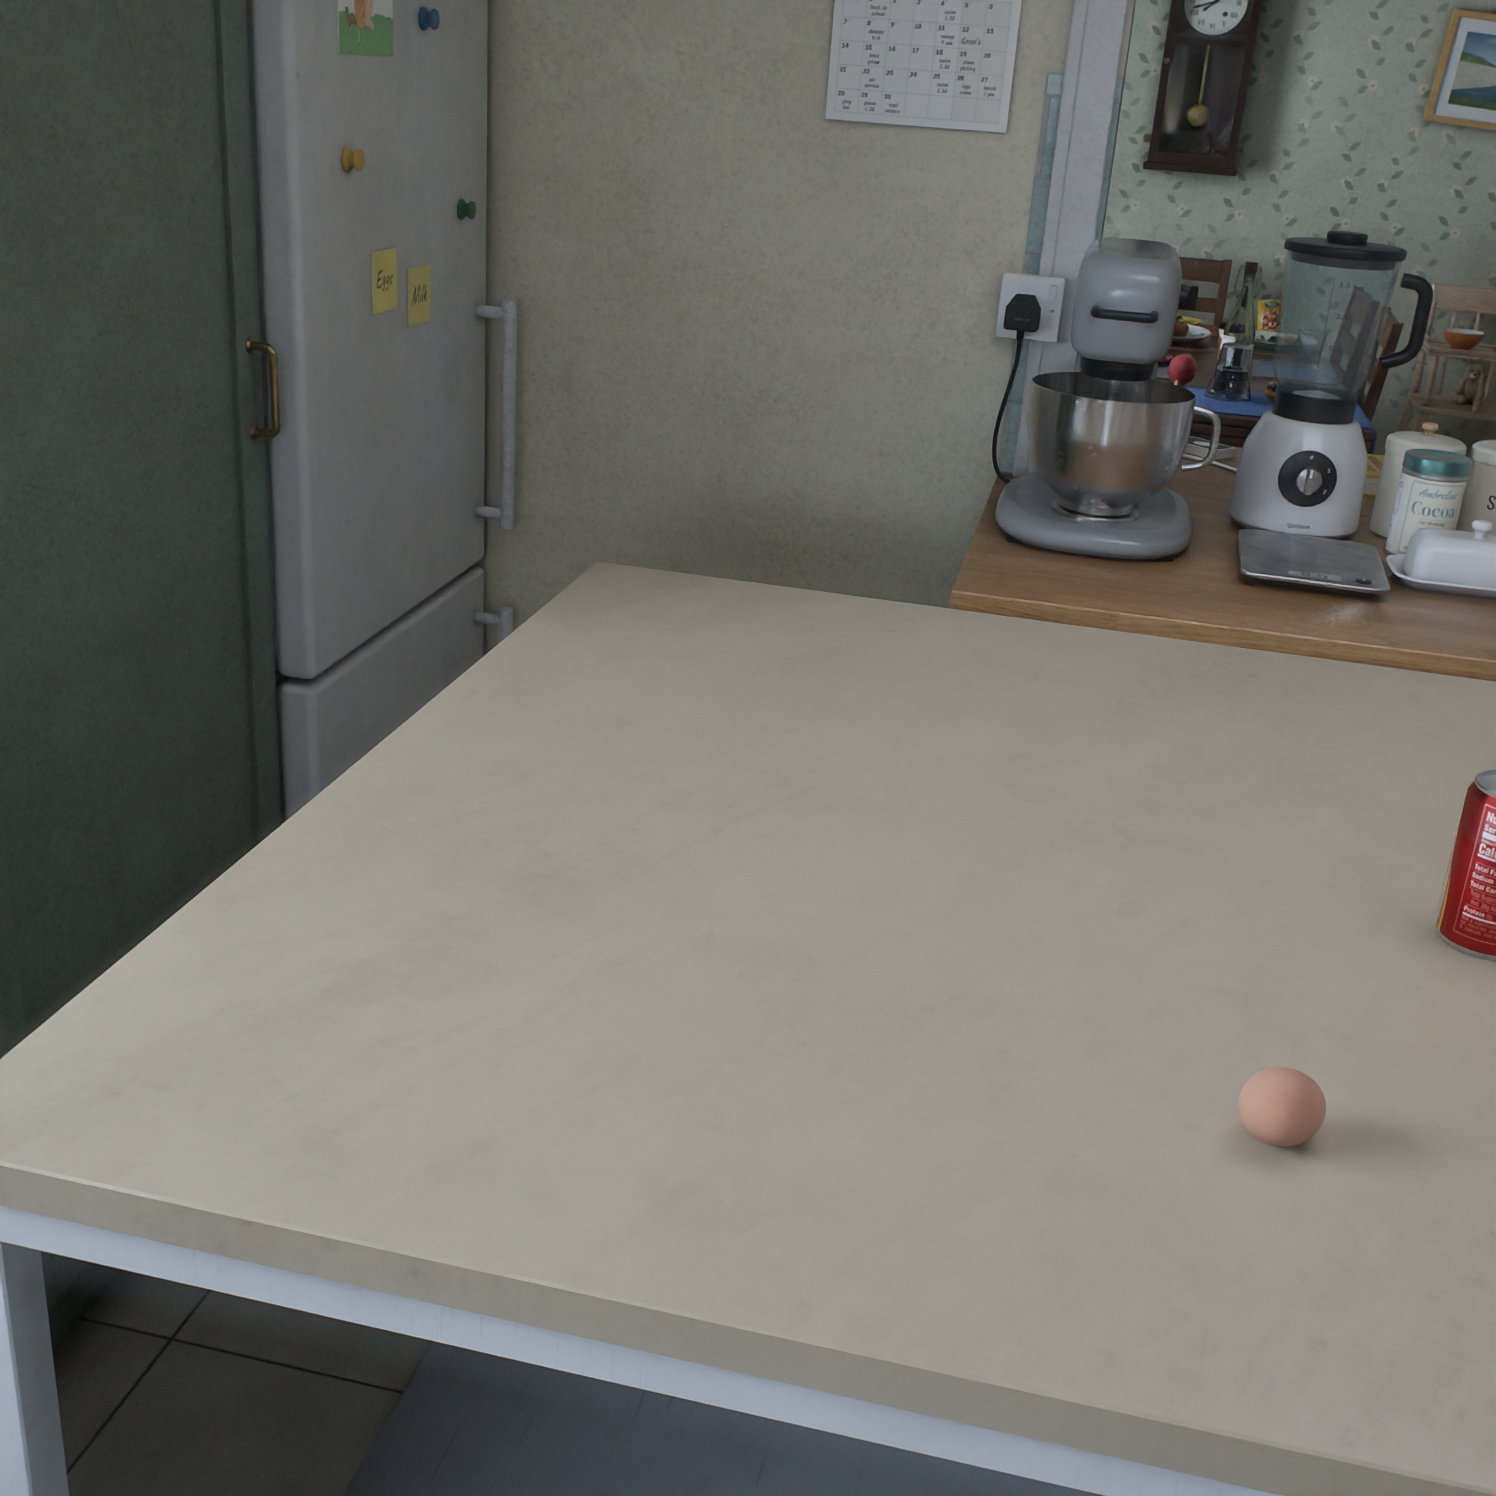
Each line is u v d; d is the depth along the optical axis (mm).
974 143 2271
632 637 1642
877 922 1130
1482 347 5232
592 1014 999
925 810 1306
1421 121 5390
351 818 1224
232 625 1984
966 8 2207
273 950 1042
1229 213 5614
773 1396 786
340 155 1956
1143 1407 732
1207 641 1819
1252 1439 720
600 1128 894
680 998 1022
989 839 1265
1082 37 2179
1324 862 1267
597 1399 1626
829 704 1507
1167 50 5376
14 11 1451
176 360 1782
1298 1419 732
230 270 1856
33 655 1611
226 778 2025
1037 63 2218
